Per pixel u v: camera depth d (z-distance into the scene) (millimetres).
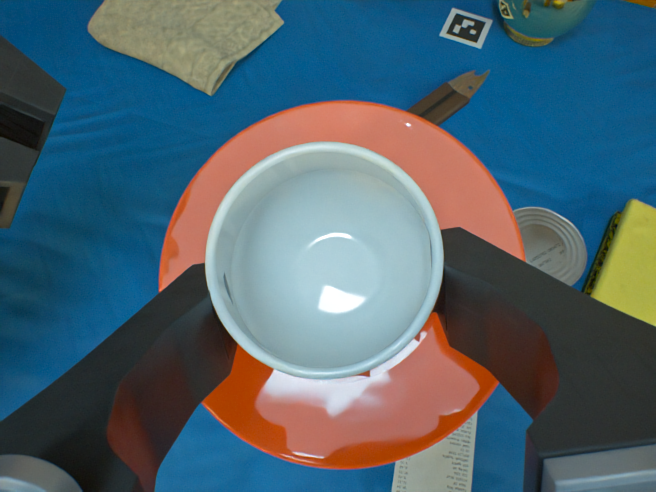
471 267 117
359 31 635
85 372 102
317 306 176
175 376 116
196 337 122
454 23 638
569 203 527
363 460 166
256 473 423
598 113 576
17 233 522
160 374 110
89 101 594
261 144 188
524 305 100
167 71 598
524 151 555
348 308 174
